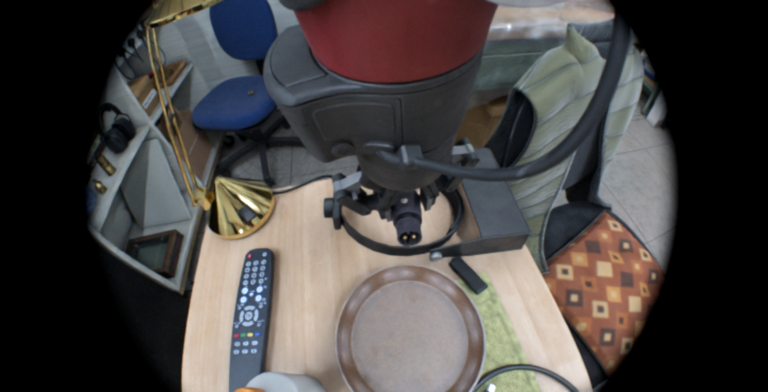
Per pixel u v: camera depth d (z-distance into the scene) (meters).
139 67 1.229
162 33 1.163
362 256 0.390
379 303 0.337
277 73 0.110
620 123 0.522
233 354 0.292
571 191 0.872
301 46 0.117
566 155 0.083
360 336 0.313
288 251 0.401
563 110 0.437
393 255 0.370
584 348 0.508
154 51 1.218
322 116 0.113
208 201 0.398
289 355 0.309
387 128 0.121
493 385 0.265
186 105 1.513
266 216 0.430
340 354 0.286
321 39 0.089
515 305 0.332
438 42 0.082
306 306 0.347
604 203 0.696
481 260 0.375
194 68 1.358
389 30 0.076
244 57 1.372
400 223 0.277
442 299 0.335
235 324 0.315
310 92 0.103
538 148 0.478
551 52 0.416
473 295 0.341
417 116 0.114
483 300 0.336
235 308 0.329
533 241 0.676
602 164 0.579
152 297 0.817
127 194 1.064
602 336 0.495
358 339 0.310
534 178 0.539
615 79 0.065
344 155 0.140
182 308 0.963
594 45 0.410
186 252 1.063
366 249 0.397
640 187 1.341
